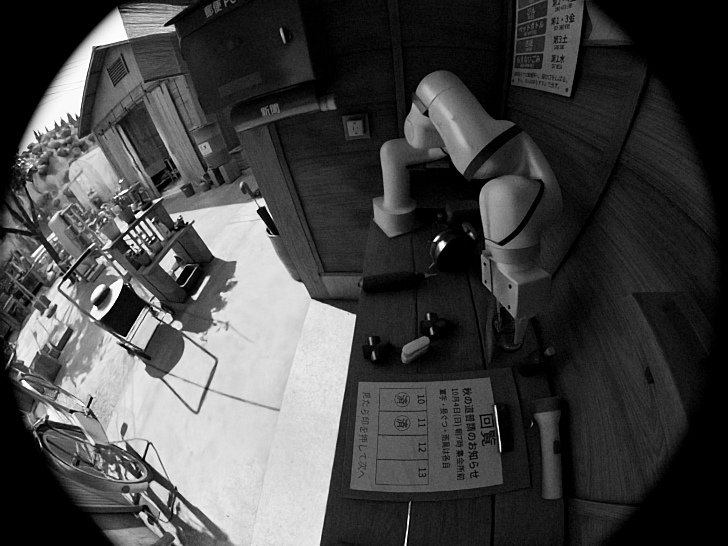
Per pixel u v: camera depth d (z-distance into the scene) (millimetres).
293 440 888
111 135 2782
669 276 120
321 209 925
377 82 522
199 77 378
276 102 505
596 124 195
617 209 197
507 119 486
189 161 3489
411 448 309
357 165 754
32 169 1402
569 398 283
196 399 1046
